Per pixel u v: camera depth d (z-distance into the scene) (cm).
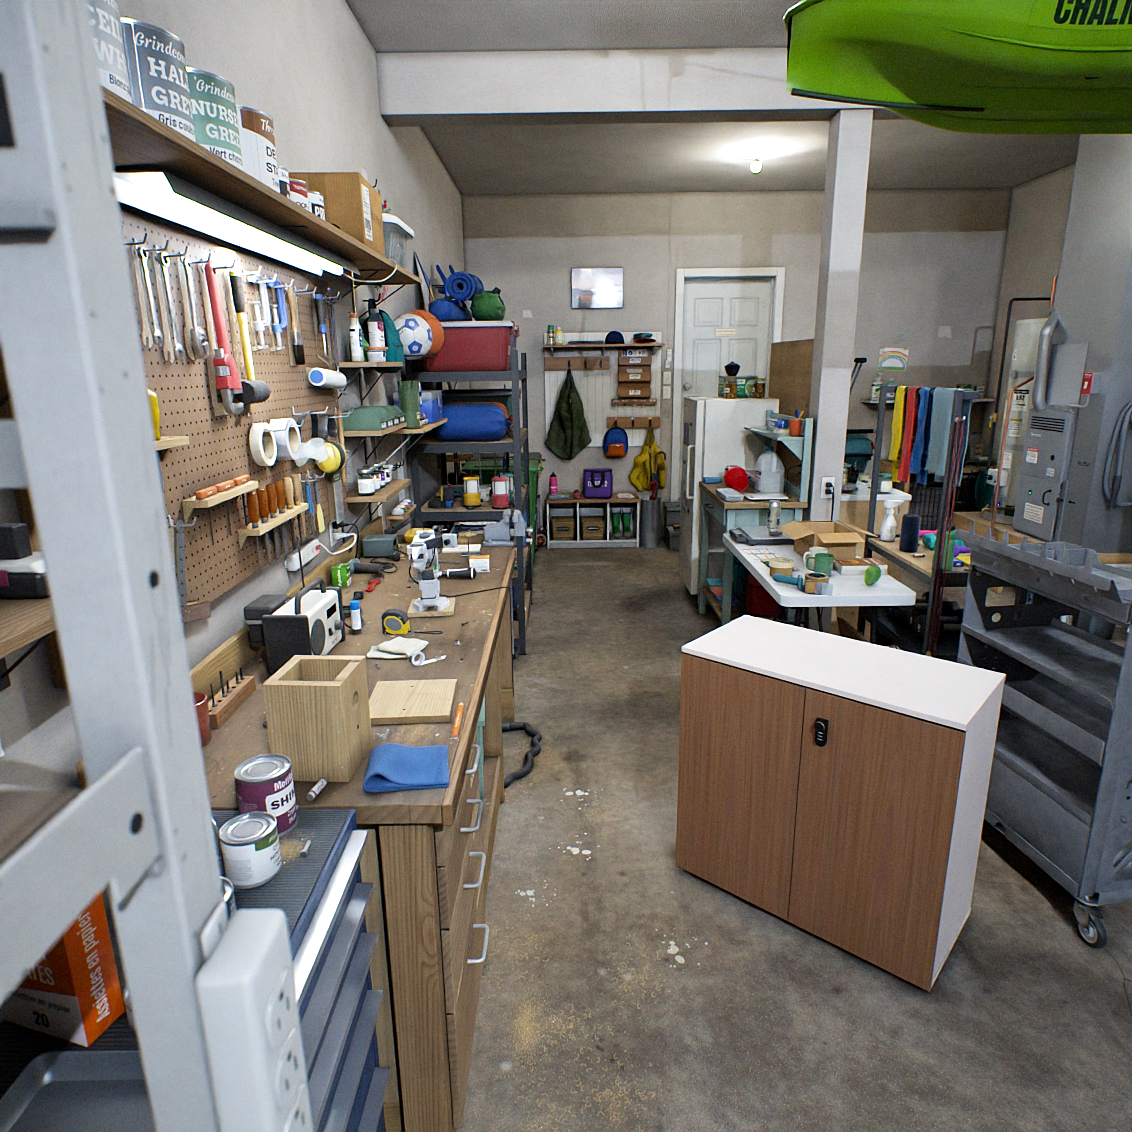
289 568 232.5
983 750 201.5
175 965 36.4
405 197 417.9
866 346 686.3
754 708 217.4
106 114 100.1
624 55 356.0
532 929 226.8
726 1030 191.6
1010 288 657.0
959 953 215.5
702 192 653.0
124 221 140.5
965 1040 187.9
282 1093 39.3
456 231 620.6
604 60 356.6
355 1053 120.9
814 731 205.9
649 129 476.9
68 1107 75.0
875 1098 173.5
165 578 34.5
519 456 411.8
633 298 675.4
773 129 480.2
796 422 406.8
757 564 349.0
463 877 164.2
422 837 133.8
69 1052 78.1
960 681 202.9
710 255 666.1
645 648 449.3
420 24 326.4
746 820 227.3
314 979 105.2
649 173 587.3
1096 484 460.4
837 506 414.1
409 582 262.5
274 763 120.7
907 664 214.6
